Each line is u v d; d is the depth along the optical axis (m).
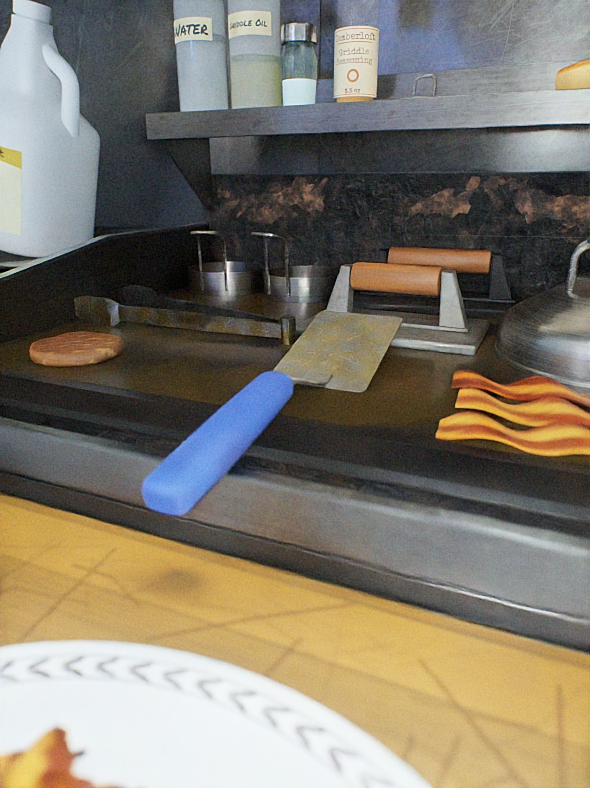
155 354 0.476
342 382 0.399
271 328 0.502
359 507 0.250
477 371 0.430
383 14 0.700
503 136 0.694
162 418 0.378
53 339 0.481
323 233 0.746
